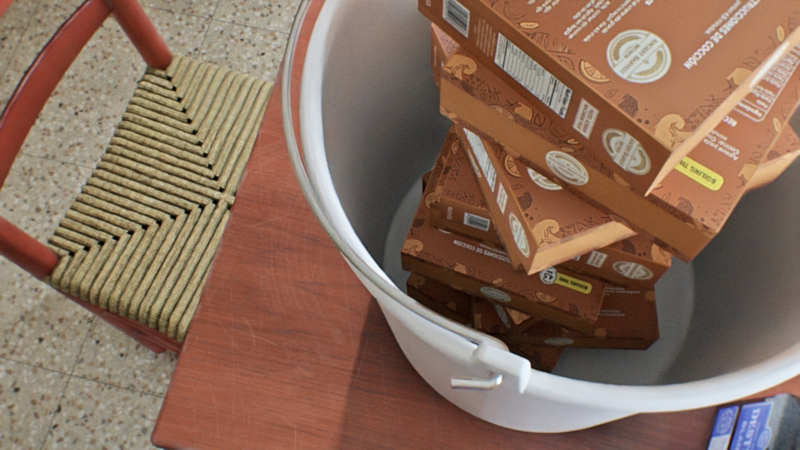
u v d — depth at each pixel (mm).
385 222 631
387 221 637
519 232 353
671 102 273
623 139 283
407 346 500
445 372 451
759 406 510
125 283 978
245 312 639
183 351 630
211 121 1065
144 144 1055
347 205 464
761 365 324
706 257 600
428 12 332
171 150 1050
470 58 328
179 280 974
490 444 590
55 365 1414
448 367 422
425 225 496
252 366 622
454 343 332
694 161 304
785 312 427
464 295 591
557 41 285
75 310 1452
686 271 628
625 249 407
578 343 559
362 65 468
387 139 562
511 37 294
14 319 1451
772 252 492
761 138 307
